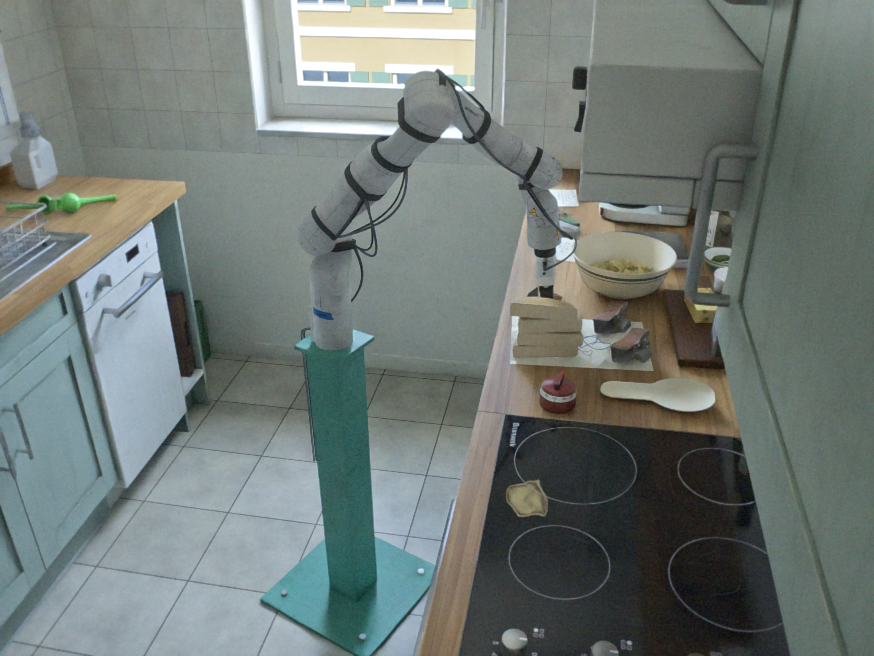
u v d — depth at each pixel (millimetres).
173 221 2789
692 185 668
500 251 3042
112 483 2510
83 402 2321
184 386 2978
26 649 2155
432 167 2931
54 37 2928
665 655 1054
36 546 2154
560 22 2611
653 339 1785
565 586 1160
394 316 3265
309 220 1744
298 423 3057
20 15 2737
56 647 2161
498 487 1350
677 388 1593
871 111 381
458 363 3303
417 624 2231
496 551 1222
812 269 458
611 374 1662
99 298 2327
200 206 3184
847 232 403
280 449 2919
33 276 2083
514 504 1311
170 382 2804
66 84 3024
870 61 387
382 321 3287
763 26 622
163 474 2799
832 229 428
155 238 2836
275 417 3092
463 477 1382
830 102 448
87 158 3173
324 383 1955
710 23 813
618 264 2031
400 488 2730
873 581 332
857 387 371
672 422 1515
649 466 1394
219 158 3069
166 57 2912
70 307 2222
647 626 1096
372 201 1667
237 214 3171
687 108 639
